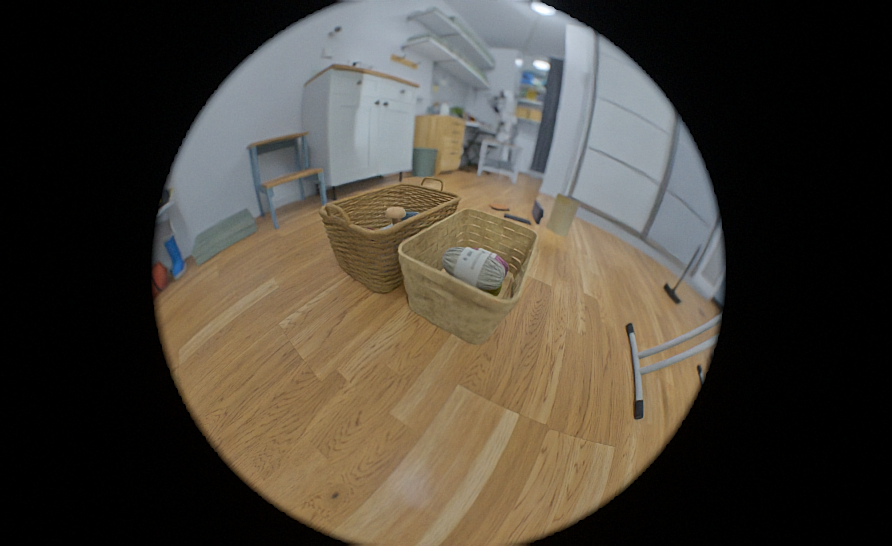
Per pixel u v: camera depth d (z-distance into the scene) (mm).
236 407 176
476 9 793
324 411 247
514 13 715
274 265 532
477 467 203
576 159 1215
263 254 573
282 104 631
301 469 146
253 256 555
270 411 208
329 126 738
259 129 606
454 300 343
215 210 580
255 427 168
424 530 103
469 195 1359
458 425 266
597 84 727
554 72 1598
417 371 346
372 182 1470
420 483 177
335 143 828
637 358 330
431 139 1693
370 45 761
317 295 463
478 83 1905
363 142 986
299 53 451
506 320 470
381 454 210
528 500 139
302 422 217
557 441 225
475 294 302
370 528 92
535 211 1108
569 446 211
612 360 361
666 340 387
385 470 188
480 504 145
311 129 811
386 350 374
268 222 798
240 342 292
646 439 150
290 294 448
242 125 493
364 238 375
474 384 333
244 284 437
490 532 95
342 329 397
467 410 290
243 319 343
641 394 241
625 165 988
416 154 1571
